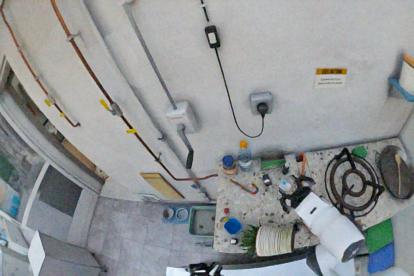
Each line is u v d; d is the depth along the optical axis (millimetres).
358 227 220
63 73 515
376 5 151
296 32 362
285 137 732
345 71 408
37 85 550
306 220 303
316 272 239
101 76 544
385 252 376
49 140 1386
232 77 527
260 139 763
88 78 549
